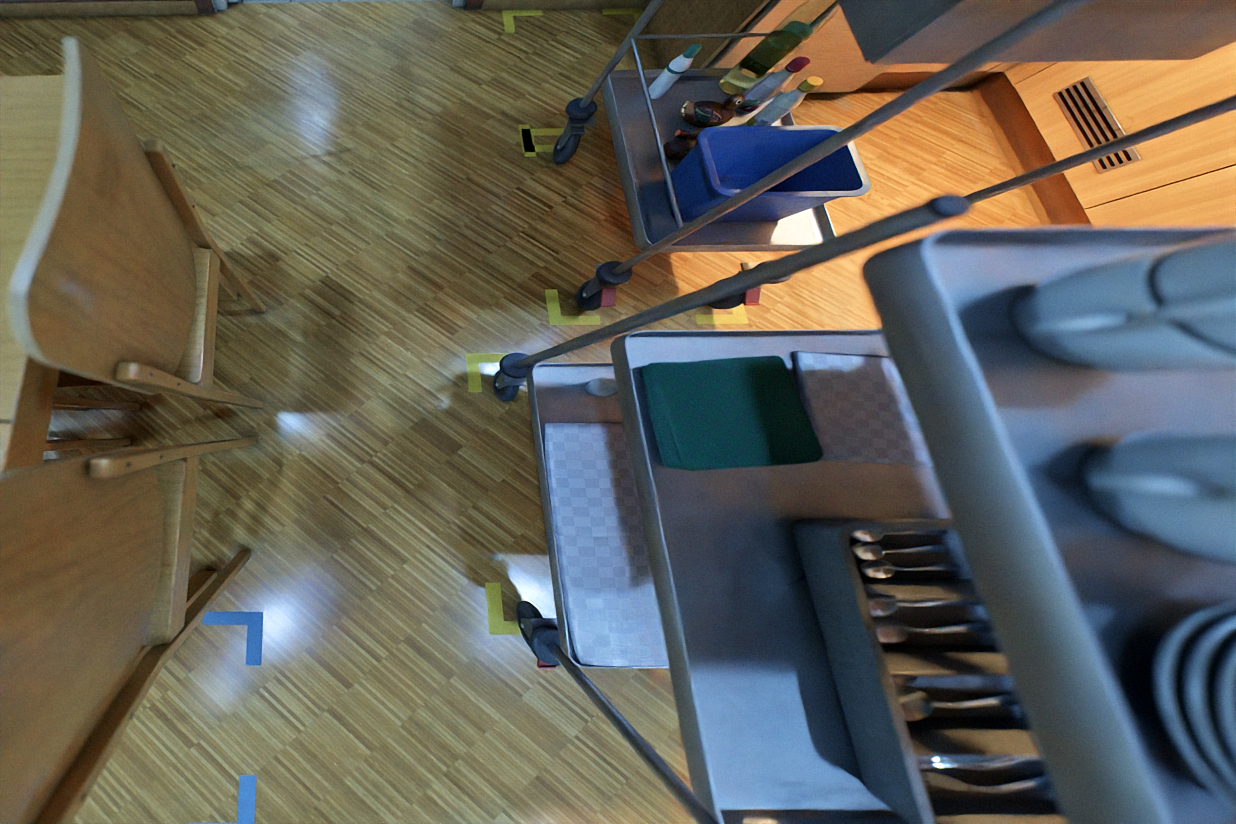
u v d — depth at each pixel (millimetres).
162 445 1094
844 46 1170
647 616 732
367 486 1060
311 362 1151
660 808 877
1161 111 1029
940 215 259
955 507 252
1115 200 1097
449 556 1014
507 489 1055
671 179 833
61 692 308
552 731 916
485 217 1271
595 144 1340
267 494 1058
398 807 882
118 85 1428
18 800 272
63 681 310
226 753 911
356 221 1272
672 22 1362
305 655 960
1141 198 1057
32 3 1472
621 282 1001
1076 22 456
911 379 271
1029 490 225
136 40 1484
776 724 458
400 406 1115
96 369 385
